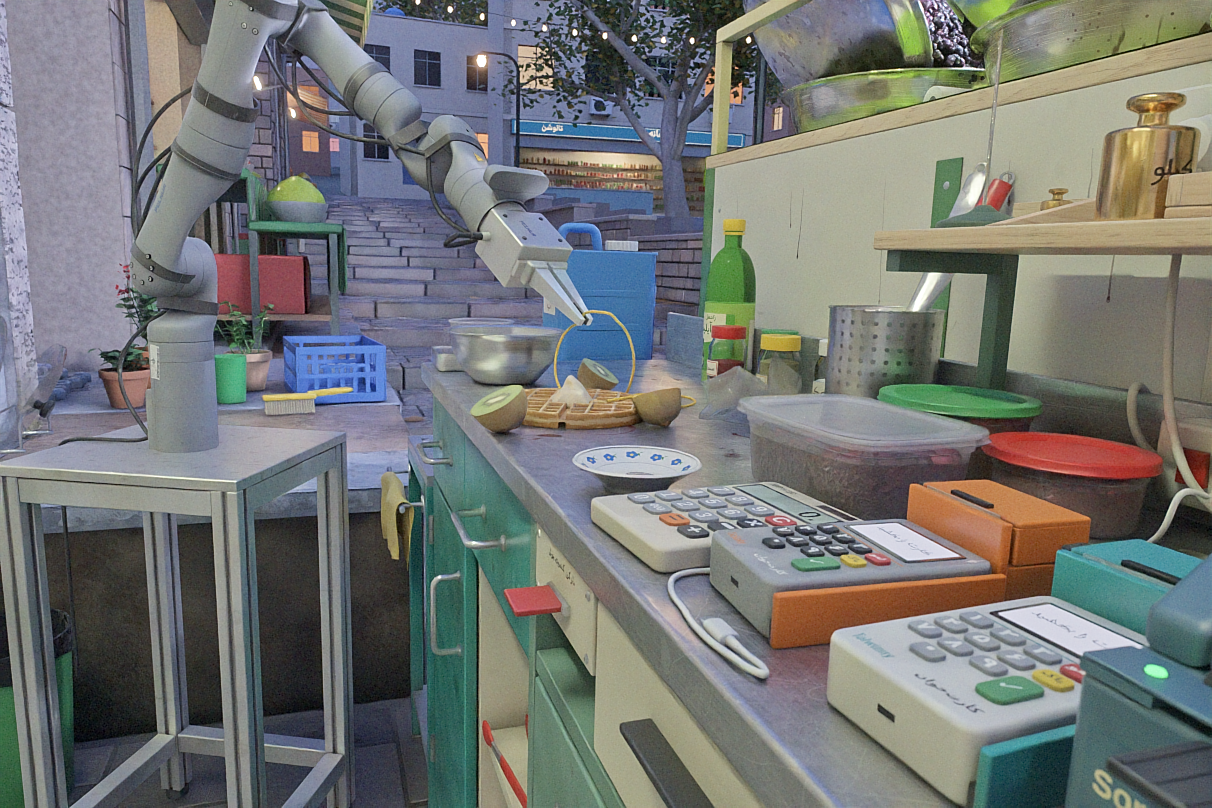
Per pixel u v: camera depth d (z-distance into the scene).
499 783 1.166
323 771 1.481
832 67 1.274
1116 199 0.503
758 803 0.327
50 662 1.263
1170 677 0.224
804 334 1.183
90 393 2.944
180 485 1.148
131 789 1.463
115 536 1.735
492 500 0.905
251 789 1.216
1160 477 0.577
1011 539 0.414
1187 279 0.658
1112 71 0.715
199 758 1.740
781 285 1.238
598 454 0.671
